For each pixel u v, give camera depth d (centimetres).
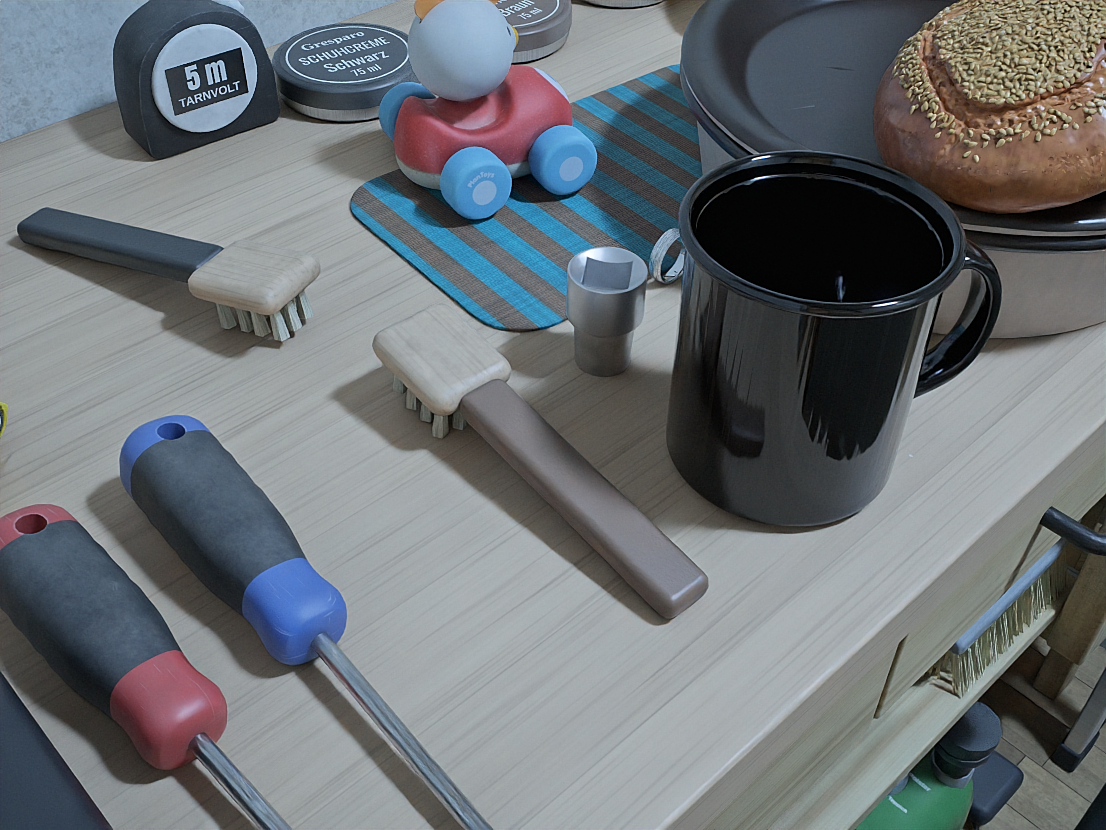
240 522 37.3
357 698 34.7
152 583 39.1
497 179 53.2
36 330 48.6
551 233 53.8
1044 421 45.3
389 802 33.5
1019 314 47.6
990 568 53.4
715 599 38.9
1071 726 139.6
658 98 63.1
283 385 46.3
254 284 45.8
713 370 38.0
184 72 56.1
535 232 53.8
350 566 39.7
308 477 42.7
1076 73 41.5
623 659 37.1
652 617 38.3
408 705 35.8
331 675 36.6
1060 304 47.4
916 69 44.9
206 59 56.4
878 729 81.5
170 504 38.0
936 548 40.6
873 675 48.5
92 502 41.7
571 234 53.8
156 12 55.7
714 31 53.9
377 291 50.8
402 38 63.9
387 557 40.0
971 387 46.7
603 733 35.2
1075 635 89.8
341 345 48.2
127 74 56.0
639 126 60.9
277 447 43.8
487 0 52.7
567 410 45.5
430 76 52.4
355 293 50.7
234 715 35.5
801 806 77.2
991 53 43.1
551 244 53.2
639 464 43.4
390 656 37.1
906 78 45.4
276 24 67.4
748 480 39.8
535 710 35.7
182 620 38.0
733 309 35.9
